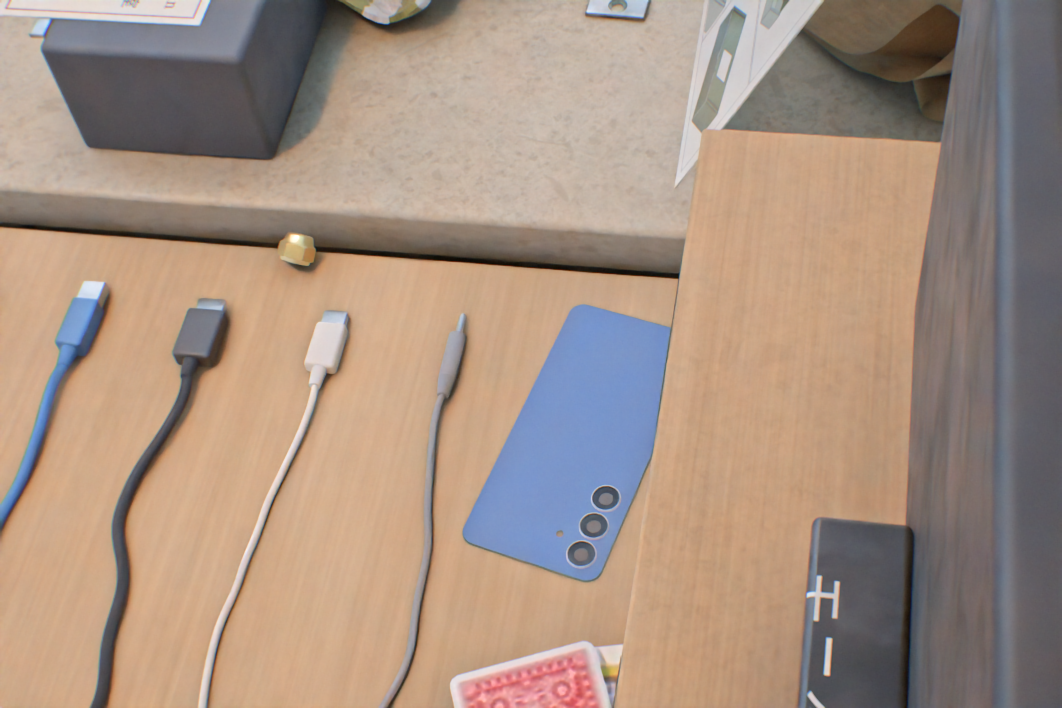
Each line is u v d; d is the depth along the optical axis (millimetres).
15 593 719
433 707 668
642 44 866
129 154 851
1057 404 277
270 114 825
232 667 687
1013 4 338
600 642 679
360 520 725
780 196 634
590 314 783
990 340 294
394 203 813
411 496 731
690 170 808
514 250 815
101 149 855
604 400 751
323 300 805
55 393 779
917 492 458
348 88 866
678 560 541
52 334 807
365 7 877
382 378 772
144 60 789
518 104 847
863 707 426
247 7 799
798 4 687
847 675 431
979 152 350
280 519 730
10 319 816
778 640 520
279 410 766
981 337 311
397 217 810
